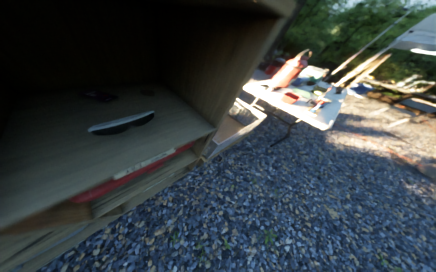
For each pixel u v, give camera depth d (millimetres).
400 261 770
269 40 167
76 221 290
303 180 1111
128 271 552
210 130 344
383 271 714
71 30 294
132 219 692
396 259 775
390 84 3687
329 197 1022
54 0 251
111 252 587
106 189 275
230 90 252
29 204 161
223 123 1174
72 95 354
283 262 666
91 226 522
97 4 287
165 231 681
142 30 374
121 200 397
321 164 1313
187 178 937
